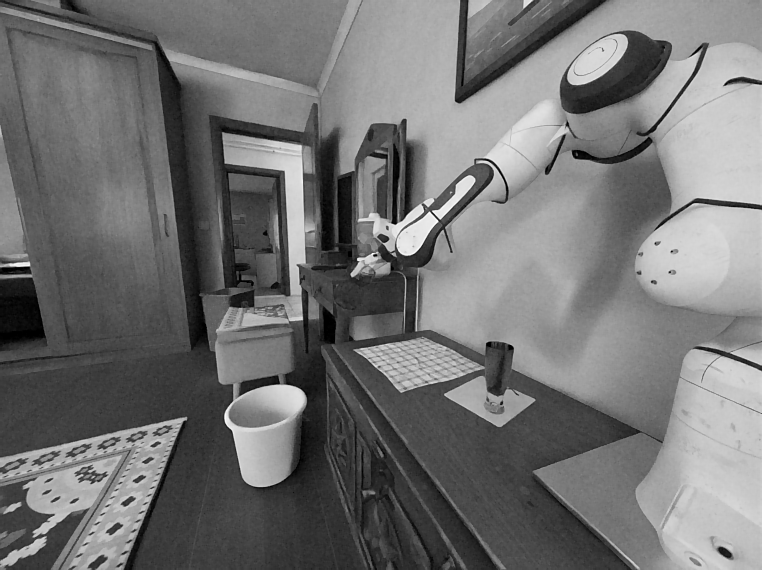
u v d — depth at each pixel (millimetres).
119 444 1161
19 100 1606
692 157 308
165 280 2055
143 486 959
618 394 602
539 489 387
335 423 857
